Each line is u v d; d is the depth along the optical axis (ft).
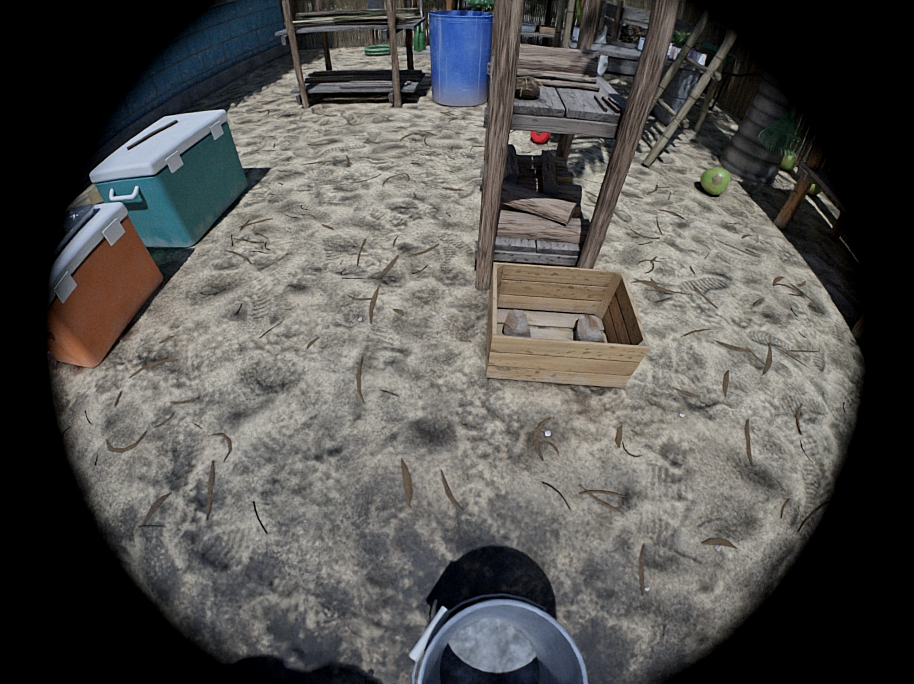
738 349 3.711
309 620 2.128
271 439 2.965
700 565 2.358
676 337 3.816
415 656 1.604
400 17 7.318
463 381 3.395
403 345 3.677
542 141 7.119
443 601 2.249
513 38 2.327
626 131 2.748
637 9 12.190
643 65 2.386
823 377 3.460
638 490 2.752
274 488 2.693
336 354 3.592
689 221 5.437
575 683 1.490
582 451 2.965
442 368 3.494
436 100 8.872
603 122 2.889
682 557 2.404
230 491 2.660
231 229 5.038
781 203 6.185
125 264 3.623
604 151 7.109
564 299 3.819
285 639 2.034
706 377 3.476
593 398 3.308
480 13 8.096
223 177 5.165
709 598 2.193
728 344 3.761
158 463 2.755
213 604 2.125
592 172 6.444
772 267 4.768
